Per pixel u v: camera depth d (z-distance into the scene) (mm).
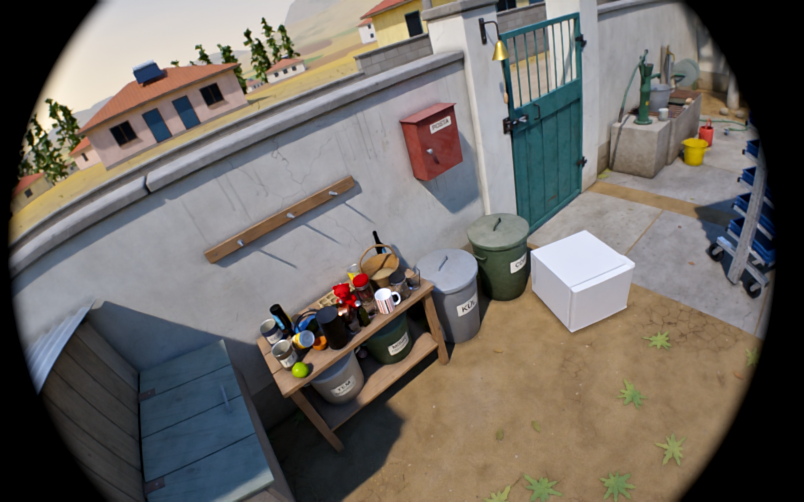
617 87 3056
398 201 1985
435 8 1821
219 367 1403
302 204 1626
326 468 1723
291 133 1503
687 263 2127
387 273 1874
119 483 811
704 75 4479
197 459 1014
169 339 1484
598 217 2813
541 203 2809
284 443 1904
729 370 1468
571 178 2957
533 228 2834
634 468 1312
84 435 801
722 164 2907
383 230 1994
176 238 1370
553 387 1755
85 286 1211
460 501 1434
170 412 1187
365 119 1687
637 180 3096
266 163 1485
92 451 789
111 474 804
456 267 1953
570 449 1477
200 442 1073
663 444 1338
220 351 1496
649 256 2290
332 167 1674
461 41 1835
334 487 1628
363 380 1858
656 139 2825
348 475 1664
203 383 1321
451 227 2329
